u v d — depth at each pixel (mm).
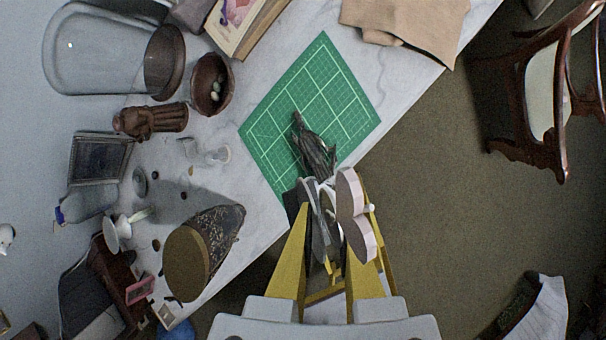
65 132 367
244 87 436
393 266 1242
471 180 1073
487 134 1014
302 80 409
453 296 1182
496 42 917
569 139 804
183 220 518
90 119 440
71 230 594
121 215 573
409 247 1207
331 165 398
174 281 281
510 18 858
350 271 86
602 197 664
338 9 379
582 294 800
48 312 619
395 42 344
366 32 358
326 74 399
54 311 693
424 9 322
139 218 480
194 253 263
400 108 382
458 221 1121
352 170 74
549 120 571
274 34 410
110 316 712
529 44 472
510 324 899
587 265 774
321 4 384
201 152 478
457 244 1138
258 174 456
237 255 496
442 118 1072
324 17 386
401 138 1138
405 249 1213
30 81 194
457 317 1192
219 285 523
